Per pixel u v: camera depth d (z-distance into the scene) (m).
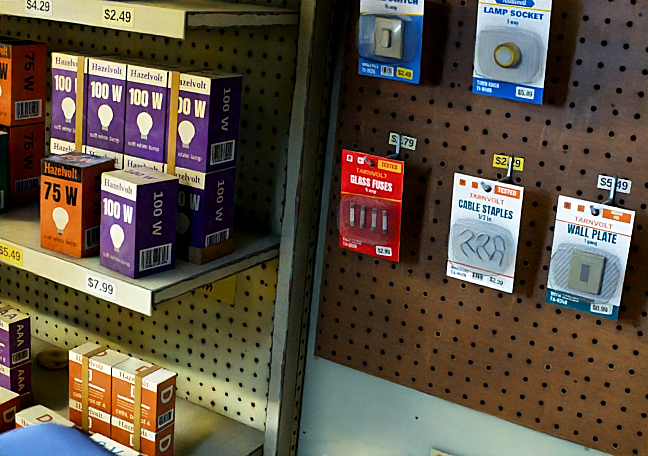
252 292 1.333
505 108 1.081
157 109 1.119
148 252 1.071
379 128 1.176
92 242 1.133
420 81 1.133
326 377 1.320
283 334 1.270
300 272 1.260
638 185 1.015
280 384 1.290
